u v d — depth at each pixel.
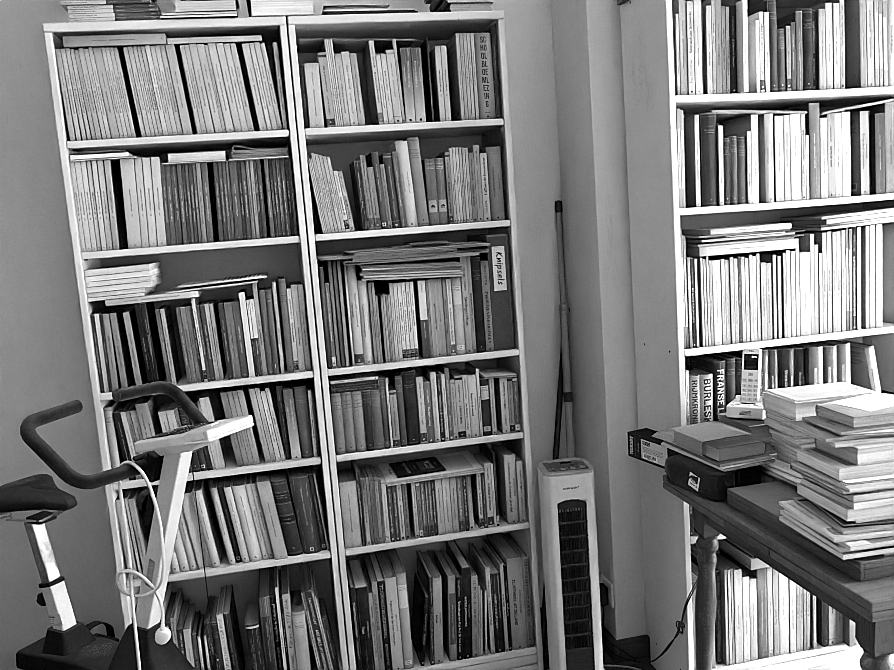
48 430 2.530
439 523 2.515
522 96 2.701
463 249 2.488
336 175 2.326
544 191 2.755
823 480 1.617
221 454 2.366
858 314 2.373
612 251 2.512
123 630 2.651
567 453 2.754
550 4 2.682
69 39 2.142
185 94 2.269
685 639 2.396
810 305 2.337
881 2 2.268
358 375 2.464
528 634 2.623
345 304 2.439
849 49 2.316
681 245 2.236
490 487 2.536
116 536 2.315
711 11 2.171
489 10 2.356
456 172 2.395
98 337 2.252
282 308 2.344
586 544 2.502
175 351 2.392
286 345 2.359
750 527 1.818
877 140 2.317
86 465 2.565
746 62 2.176
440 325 2.443
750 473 2.017
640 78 2.317
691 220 2.515
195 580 2.648
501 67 2.373
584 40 2.442
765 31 2.209
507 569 2.582
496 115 2.402
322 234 2.332
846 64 2.334
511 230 2.439
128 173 2.218
